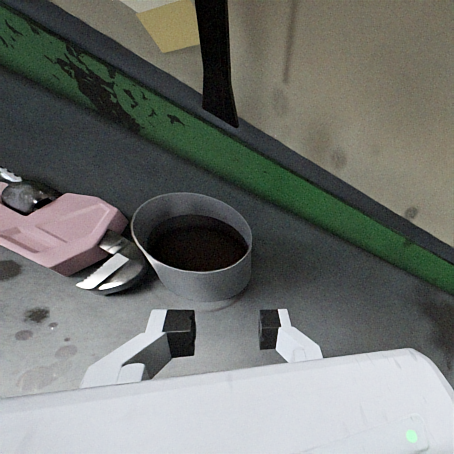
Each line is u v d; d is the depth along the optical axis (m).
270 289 0.263
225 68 0.138
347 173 0.229
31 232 0.171
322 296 0.292
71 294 0.185
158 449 0.066
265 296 0.258
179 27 0.157
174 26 0.157
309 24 0.148
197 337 0.216
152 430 0.068
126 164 0.234
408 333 0.339
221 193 0.272
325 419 0.089
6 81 0.210
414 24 0.141
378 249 0.344
